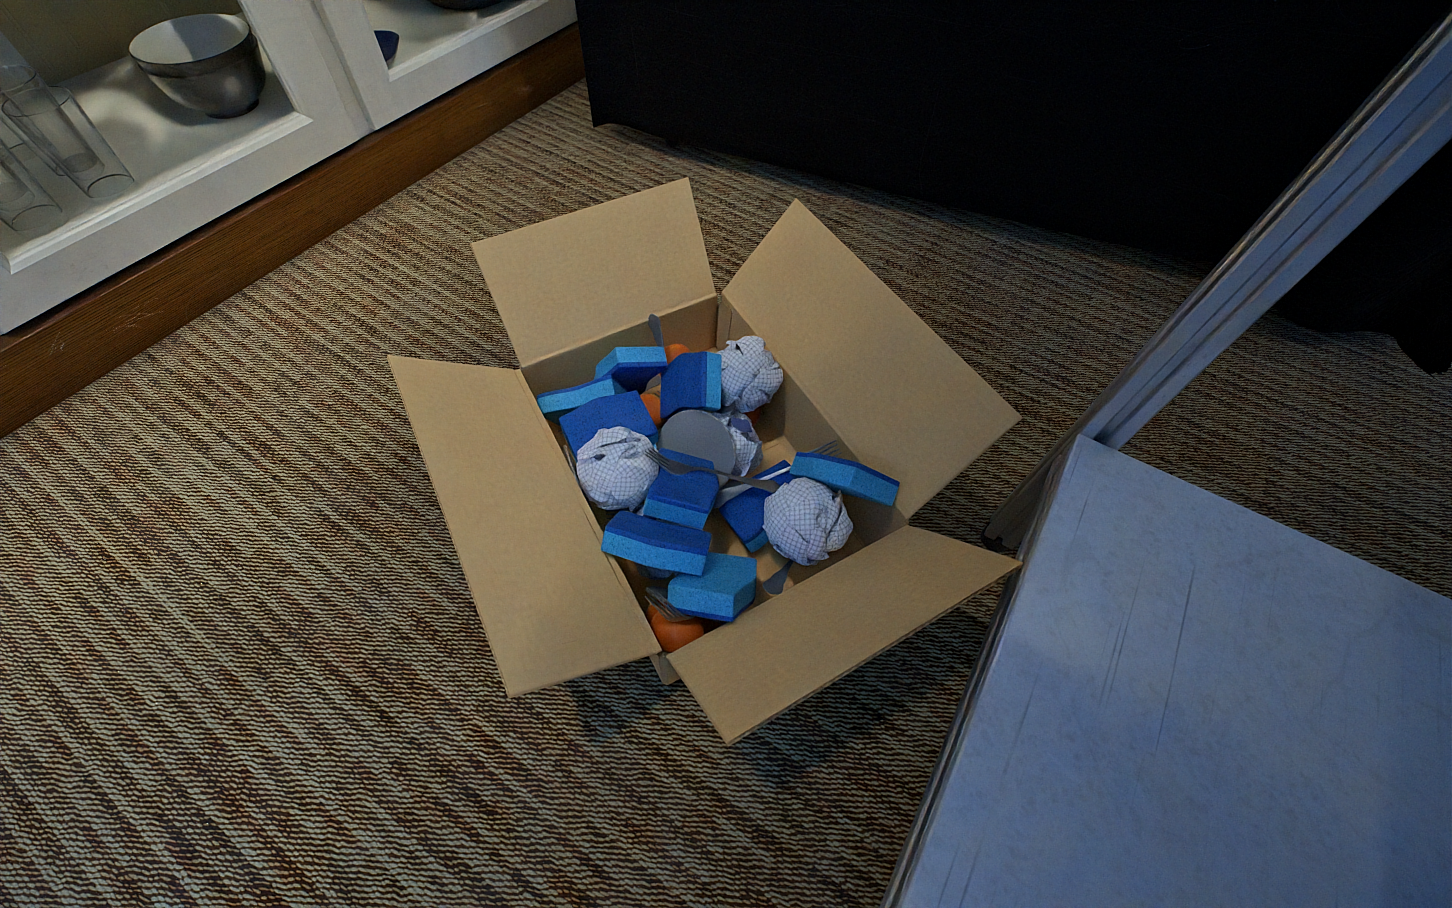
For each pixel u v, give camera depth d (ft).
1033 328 3.042
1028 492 2.044
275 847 1.812
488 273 2.241
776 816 1.874
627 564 2.293
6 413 2.559
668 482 2.090
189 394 2.735
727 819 1.868
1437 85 0.947
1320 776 1.282
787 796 1.904
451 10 3.798
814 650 1.545
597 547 1.926
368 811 1.865
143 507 2.422
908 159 3.254
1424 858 1.205
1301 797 1.260
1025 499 2.075
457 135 3.707
